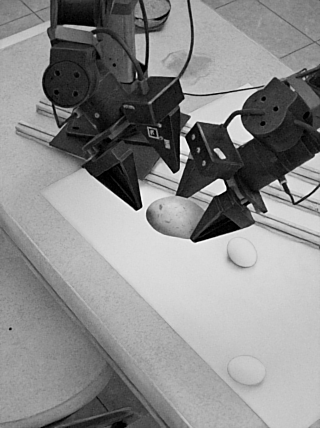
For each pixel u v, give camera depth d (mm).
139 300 1489
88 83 1124
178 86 1174
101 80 1198
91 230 1587
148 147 1690
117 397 2168
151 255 1551
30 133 1725
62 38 1146
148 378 1398
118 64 1553
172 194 1648
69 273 1528
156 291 1500
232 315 1469
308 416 1348
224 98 1828
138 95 1160
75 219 1603
